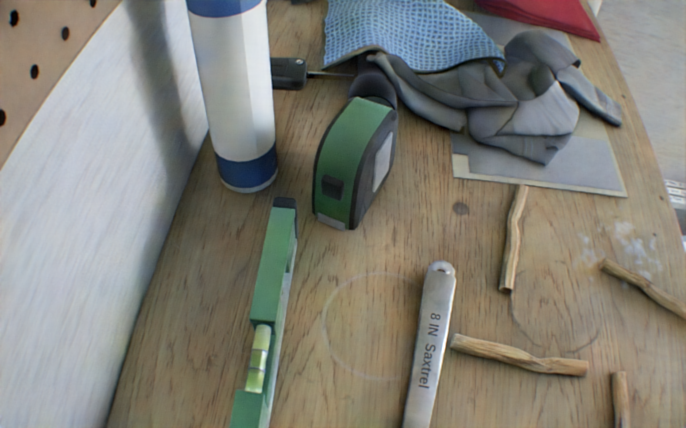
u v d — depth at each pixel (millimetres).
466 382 314
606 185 417
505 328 338
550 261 371
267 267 316
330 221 381
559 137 447
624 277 353
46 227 221
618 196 412
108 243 290
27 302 207
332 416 300
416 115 463
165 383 308
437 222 391
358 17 505
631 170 433
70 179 239
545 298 352
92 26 198
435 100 467
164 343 325
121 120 288
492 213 398
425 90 451
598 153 441
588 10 620
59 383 237
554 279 361
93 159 261
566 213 399
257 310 298
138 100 307
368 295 352
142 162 327
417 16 519
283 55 515
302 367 320
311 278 360
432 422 298
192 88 401
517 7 567
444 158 432
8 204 188
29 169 201
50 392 227
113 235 296
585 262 370
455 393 310
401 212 396
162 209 373
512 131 426
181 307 342
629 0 792
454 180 417
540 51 474
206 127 453
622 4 803
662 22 807
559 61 462
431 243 379
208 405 301
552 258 373
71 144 235
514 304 349
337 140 346
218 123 347
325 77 485
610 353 323
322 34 528
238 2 271
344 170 345
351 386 313
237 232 381
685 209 1076
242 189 401
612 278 361
